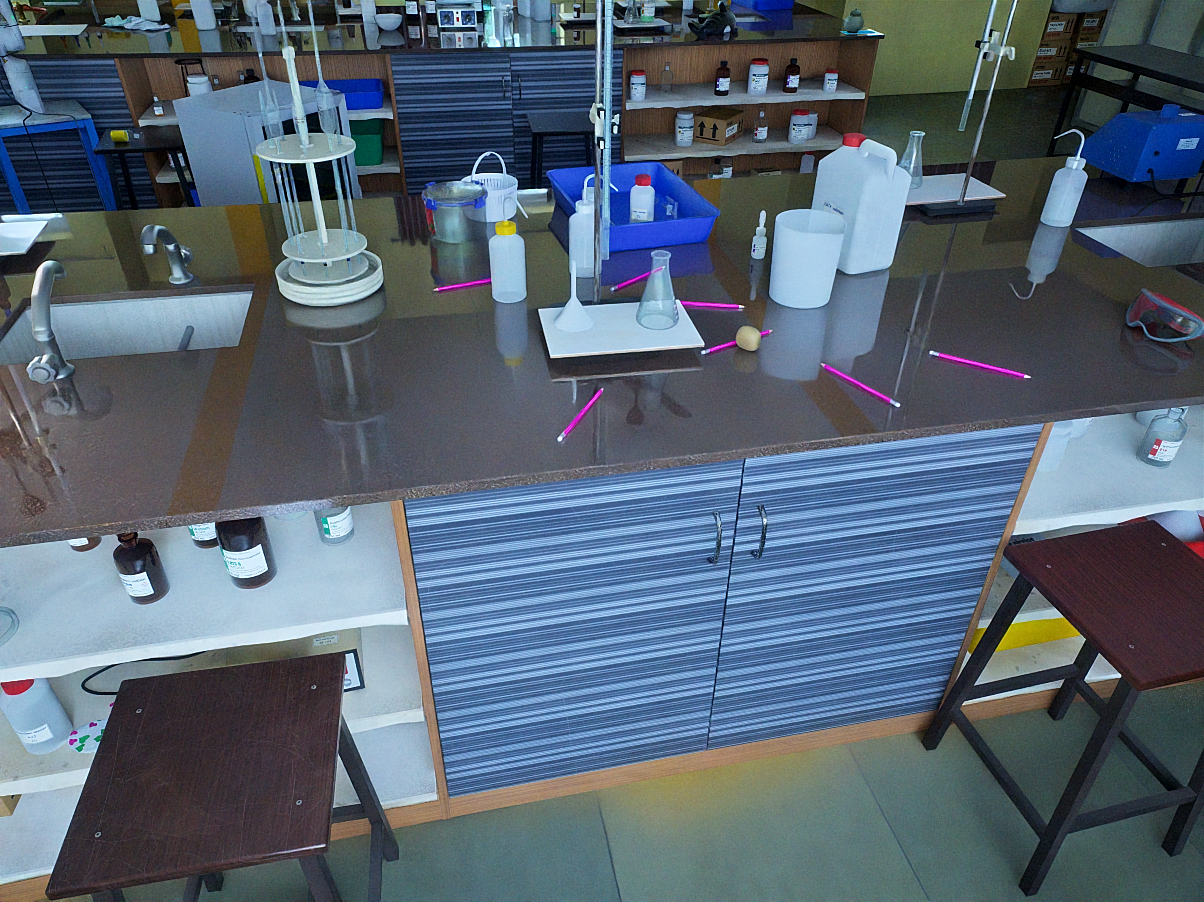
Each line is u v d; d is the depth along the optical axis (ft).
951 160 19.027
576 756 5.909
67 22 14.768
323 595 4.893
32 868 5.412
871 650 5.930
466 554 4.659
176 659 5.632
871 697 6.253
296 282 6.242
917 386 5.162
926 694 6.379
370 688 5.456
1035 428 5.028
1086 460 6.076
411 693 5.426
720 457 4.596
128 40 13.625
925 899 5.598
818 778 6.303
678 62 15.863
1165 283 6.427
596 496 4.619
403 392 5.038
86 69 12.866
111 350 6.343
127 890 5.598
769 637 5.616
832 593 5.496
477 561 4.704
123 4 19.562
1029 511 5.597
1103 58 16.007
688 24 14.659
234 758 4.063
